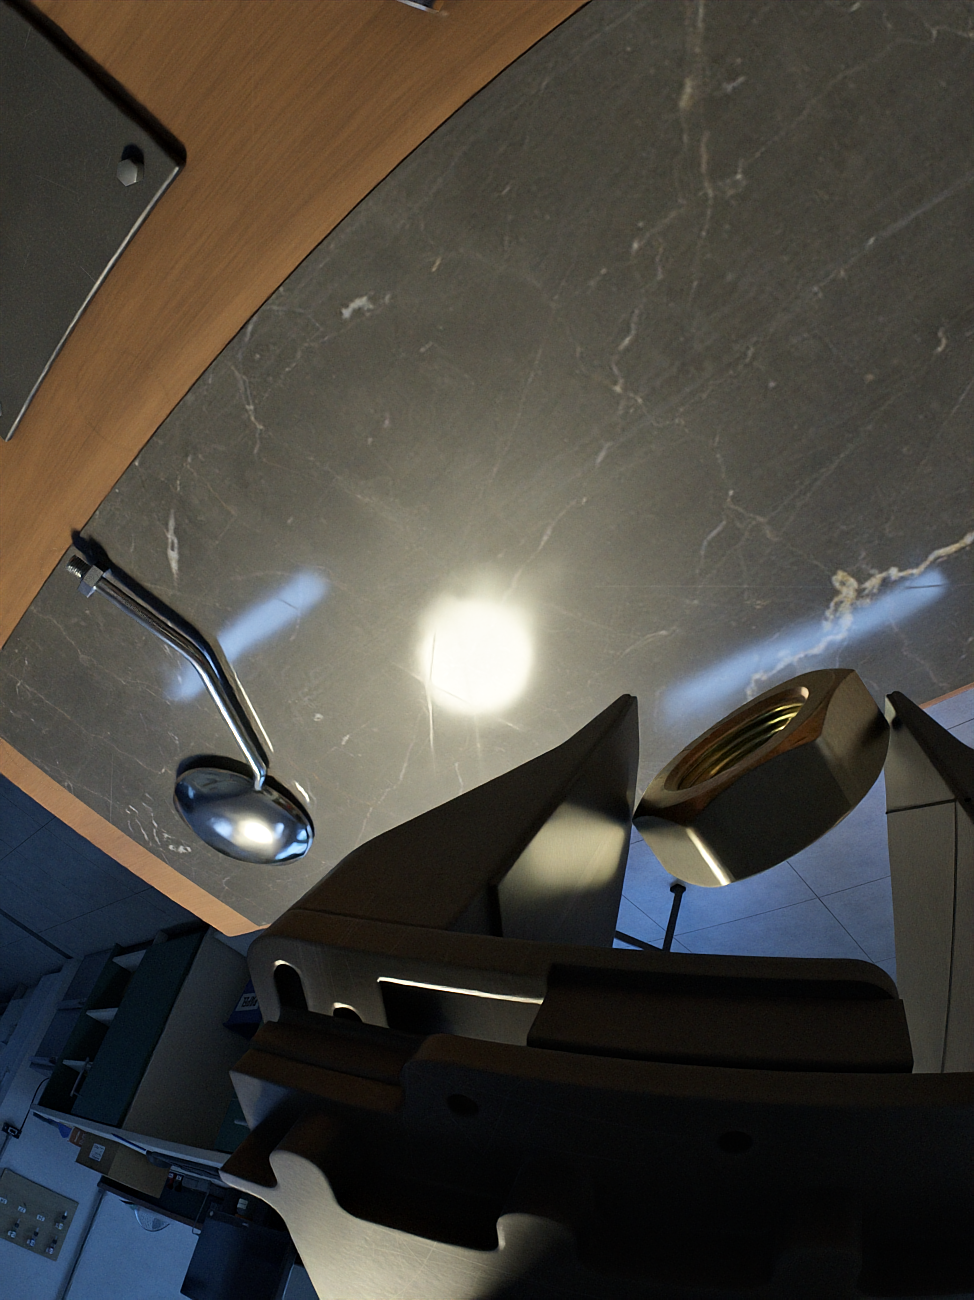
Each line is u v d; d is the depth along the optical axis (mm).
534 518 307
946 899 81
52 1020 3194
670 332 244
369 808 470
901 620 300
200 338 280
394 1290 53
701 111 193
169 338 282
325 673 395
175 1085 2187
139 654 418
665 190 212
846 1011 51
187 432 310
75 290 266
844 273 216
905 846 104
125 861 622
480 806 95
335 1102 55
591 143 207
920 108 173
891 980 54
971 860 73
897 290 215
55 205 241
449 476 301
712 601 315
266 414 297
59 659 440
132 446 322
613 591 323
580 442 280
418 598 348
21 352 289
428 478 304
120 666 430
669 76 187
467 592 339
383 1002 66
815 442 258
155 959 2673
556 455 286
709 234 219
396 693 393
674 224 219
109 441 322
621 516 298
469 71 198
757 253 219
